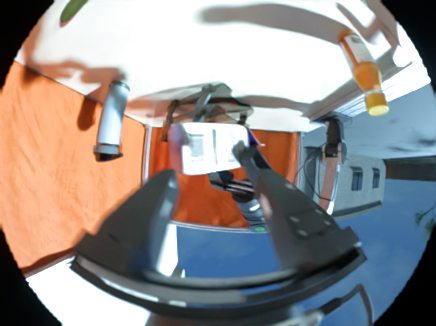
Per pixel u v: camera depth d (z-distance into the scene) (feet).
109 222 0.172
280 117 1.887
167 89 1.294
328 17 0.253
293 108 1.502
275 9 0.346
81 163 1.221
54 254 0.455
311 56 0.606
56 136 0.762
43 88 0.415
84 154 1.266
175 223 2.660
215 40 0.644
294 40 0.525
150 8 0.340
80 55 0.463
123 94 1.053
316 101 1.188
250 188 0.717
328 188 1.225
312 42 0.485
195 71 0.995
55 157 0.769
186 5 0.367
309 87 0.979
